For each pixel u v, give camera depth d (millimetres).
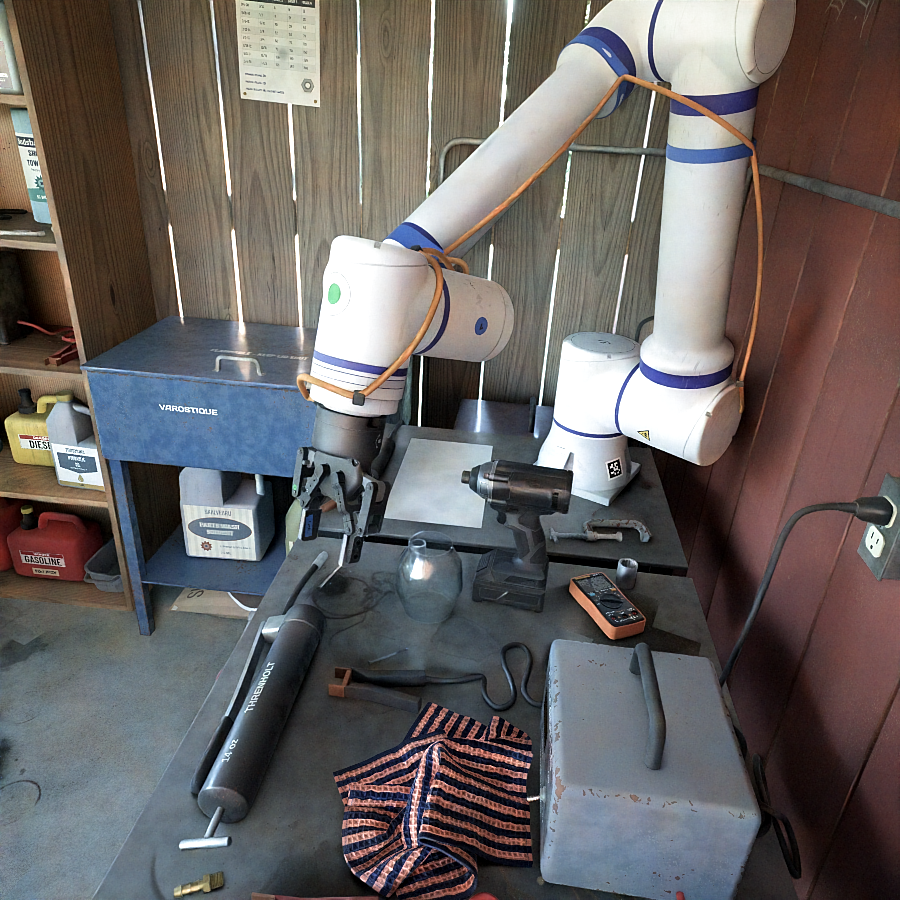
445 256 832
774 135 1427
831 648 980
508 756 824
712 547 1551
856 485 953
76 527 2305
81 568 2308
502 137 938
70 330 2213
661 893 705
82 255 1820
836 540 993
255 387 1731
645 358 1233
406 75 1838
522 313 2075
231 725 867
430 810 746
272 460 1817
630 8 996
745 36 898
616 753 698
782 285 1293
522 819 790
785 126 1370
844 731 928
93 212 1850
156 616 2232
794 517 788
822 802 971
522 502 1043
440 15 1773
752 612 843
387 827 763
